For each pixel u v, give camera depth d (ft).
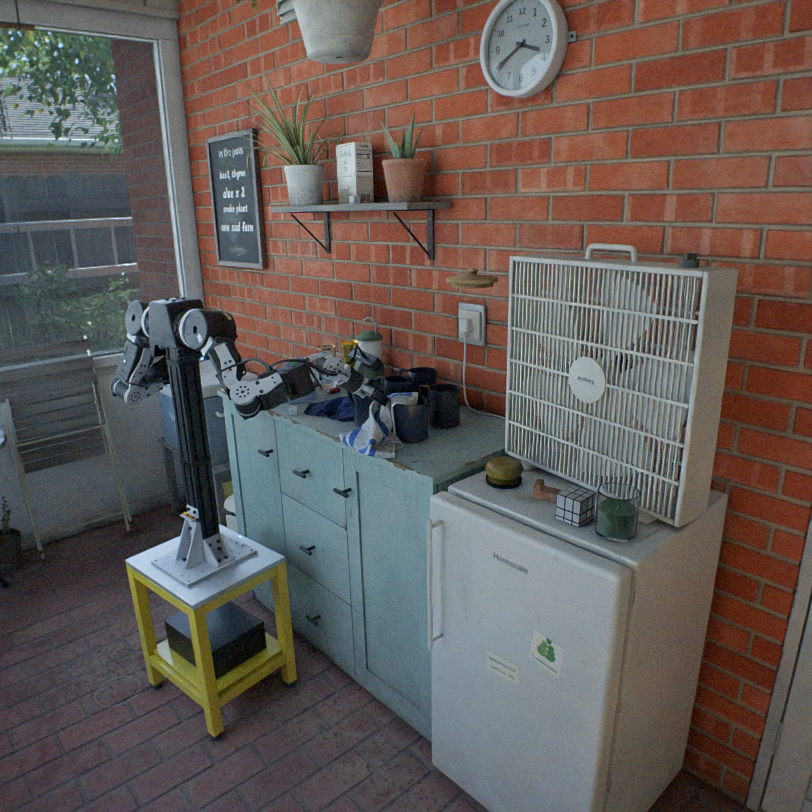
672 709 4.757
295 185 6.959
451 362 6.523
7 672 6.798
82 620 7.726
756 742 4.879
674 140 4.373
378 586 5.783
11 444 8.616
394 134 6.402
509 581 4.235
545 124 5.104
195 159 9.696
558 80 4.928
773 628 4.596
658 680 4.385
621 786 4.377
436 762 5.389
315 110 7.258
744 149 4.051
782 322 4.118
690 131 4.278
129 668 6.883
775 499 4.398
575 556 3.816
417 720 5.754
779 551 4.451
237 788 5.402
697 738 5.283
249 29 7.888
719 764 5.183
